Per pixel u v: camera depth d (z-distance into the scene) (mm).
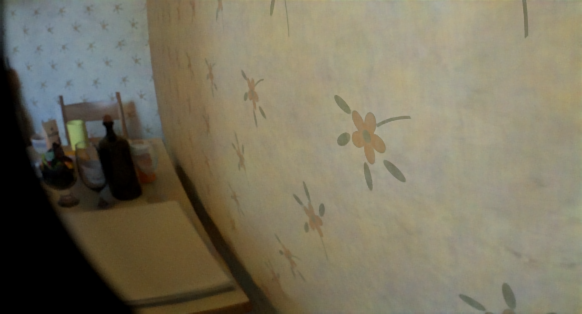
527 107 127
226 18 368
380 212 191
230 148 413
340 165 216
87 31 1330
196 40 507
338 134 214
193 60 541
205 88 485
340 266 235
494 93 136
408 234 175
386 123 181
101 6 1400
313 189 248
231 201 470
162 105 1257
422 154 164
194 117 603
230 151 416
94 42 1356
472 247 145
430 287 166
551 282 116
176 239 511
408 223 174
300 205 270
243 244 477
